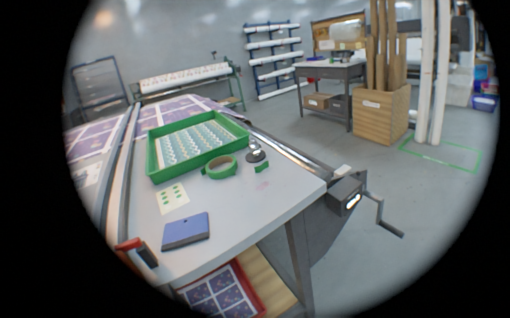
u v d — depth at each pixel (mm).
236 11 4110
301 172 524
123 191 463
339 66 2251
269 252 953
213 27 3898
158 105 1651
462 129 2057
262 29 4364
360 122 2260
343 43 2646
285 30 4943
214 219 407
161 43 3397
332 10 5803
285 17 4868
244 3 4176
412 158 1778
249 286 772
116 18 2876
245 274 794
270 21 4642
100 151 845
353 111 2296
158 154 735
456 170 1486
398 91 1905
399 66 1929
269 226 386
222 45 4081
